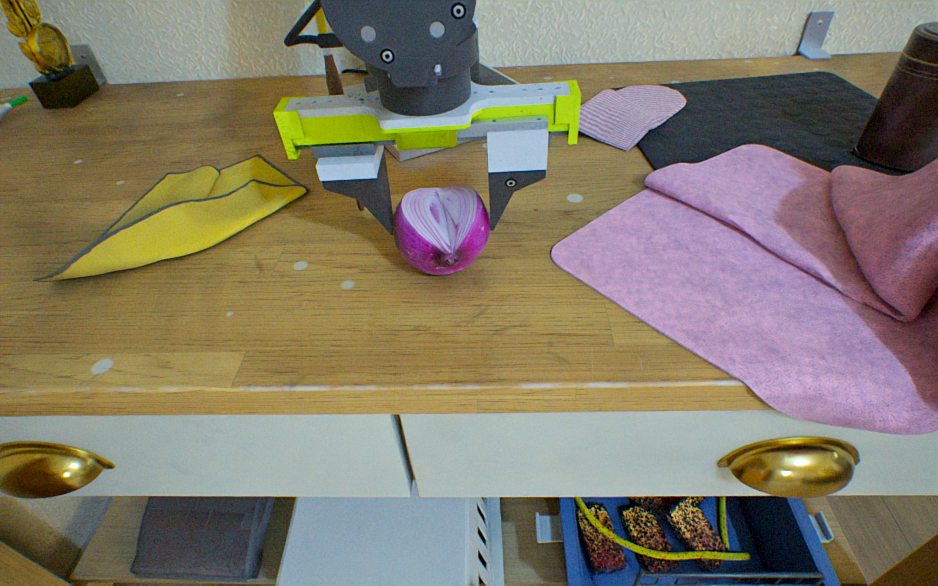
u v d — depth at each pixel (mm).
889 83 454
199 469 423
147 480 438
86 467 407
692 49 723
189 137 606
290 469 419
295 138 327
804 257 377
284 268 416
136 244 416
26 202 514
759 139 528
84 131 634
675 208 443
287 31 720
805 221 412
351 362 340
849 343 328
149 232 423
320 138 329
